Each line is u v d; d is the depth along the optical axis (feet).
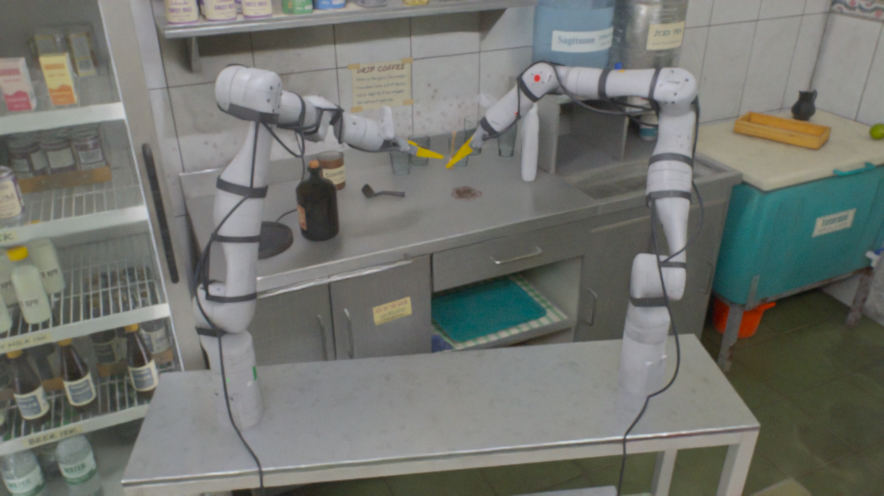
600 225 7.186
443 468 4.783
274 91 4.277
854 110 9.681
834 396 8.640
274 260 5.961
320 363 5.562
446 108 7.905
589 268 7.504
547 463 7.697
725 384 5.318
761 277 8.381
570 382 5.346
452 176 7.541
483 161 7.916
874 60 9.281
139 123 4.653
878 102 9.347
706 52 9.134
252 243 4.446
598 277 7.622
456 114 7.991
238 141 7.085
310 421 4.984
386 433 4.876
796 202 8.034
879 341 9.626
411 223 6.562
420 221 6.598
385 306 6.400
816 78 10.114
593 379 5.376
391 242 6.235
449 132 8.002
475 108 8.061
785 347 9.515
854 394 8.671
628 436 4.841
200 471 4.578
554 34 7.193
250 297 4.522
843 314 10.201
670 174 4.903
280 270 5.814
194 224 6.562
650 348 5.006
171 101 6.652
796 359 9.284
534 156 7.221
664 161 4.950
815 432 8.097
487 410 5.077
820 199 8.197
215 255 6.041
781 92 10.041
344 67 7.217
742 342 9.620
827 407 8.466
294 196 7.105
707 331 9.847
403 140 5.650
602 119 8.053
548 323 7.656
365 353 6.543
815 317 10.138
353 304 6.245
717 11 8.914
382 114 5.535
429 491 7.362
